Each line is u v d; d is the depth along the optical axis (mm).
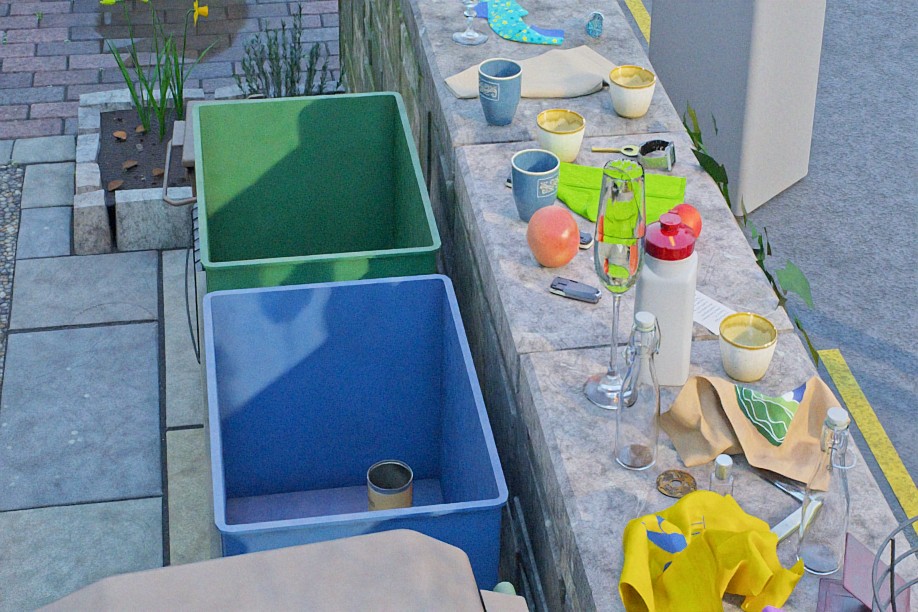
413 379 2904
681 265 2356
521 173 2734
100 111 5074
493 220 2792
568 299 2611
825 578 2115
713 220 2812
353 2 4966
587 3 3491
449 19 3411
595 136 3057
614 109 3121
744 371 2431
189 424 4050
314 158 3387
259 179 3384
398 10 3850
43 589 3578
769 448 2310
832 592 2091
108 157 4860
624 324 2563
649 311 2386
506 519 2821
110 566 3641
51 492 3831
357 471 2962
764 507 2227
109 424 4033
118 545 3695
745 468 2291
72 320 4377
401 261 2907
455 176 3014
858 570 2038
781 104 4826
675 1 4768
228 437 2885
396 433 2943
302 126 3354
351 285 2806
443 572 1982
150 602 1912
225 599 1917
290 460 2927
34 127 5196
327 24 5854
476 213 2821
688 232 2363
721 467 2173
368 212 3459
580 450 2311
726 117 4776
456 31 3367
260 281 2875
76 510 3784
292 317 2811
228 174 3368
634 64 3267
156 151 4894
